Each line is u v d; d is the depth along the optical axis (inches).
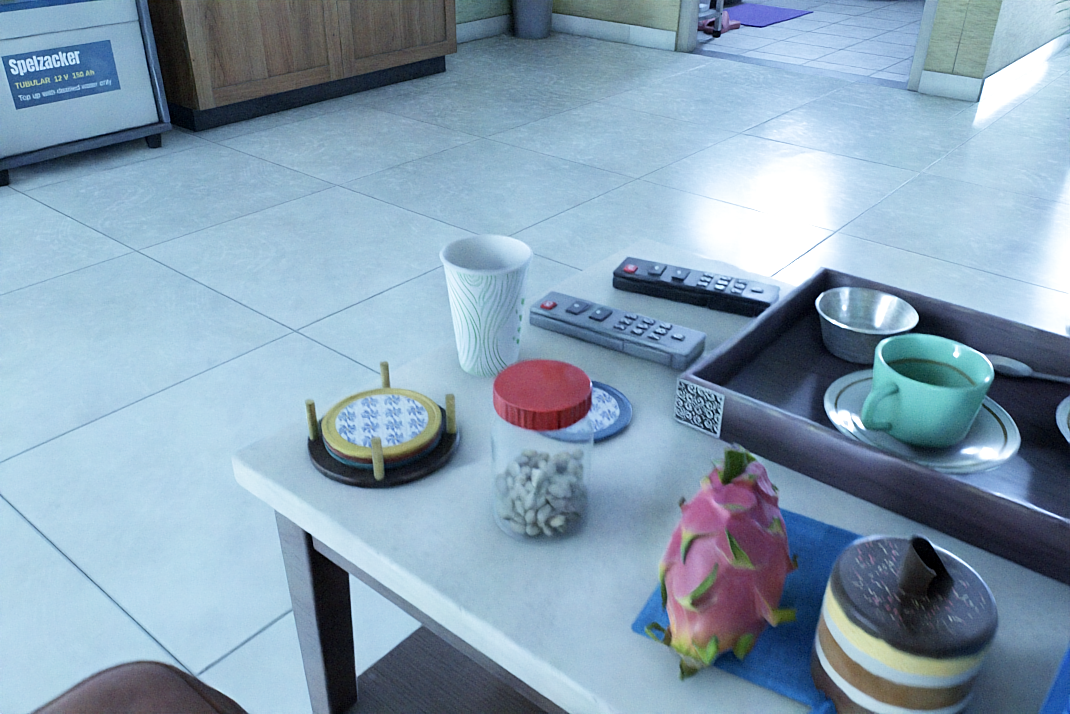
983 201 96.81
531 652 21.28
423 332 70.56
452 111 125.56
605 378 31.91
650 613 22.31
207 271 79.83
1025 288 78.38
